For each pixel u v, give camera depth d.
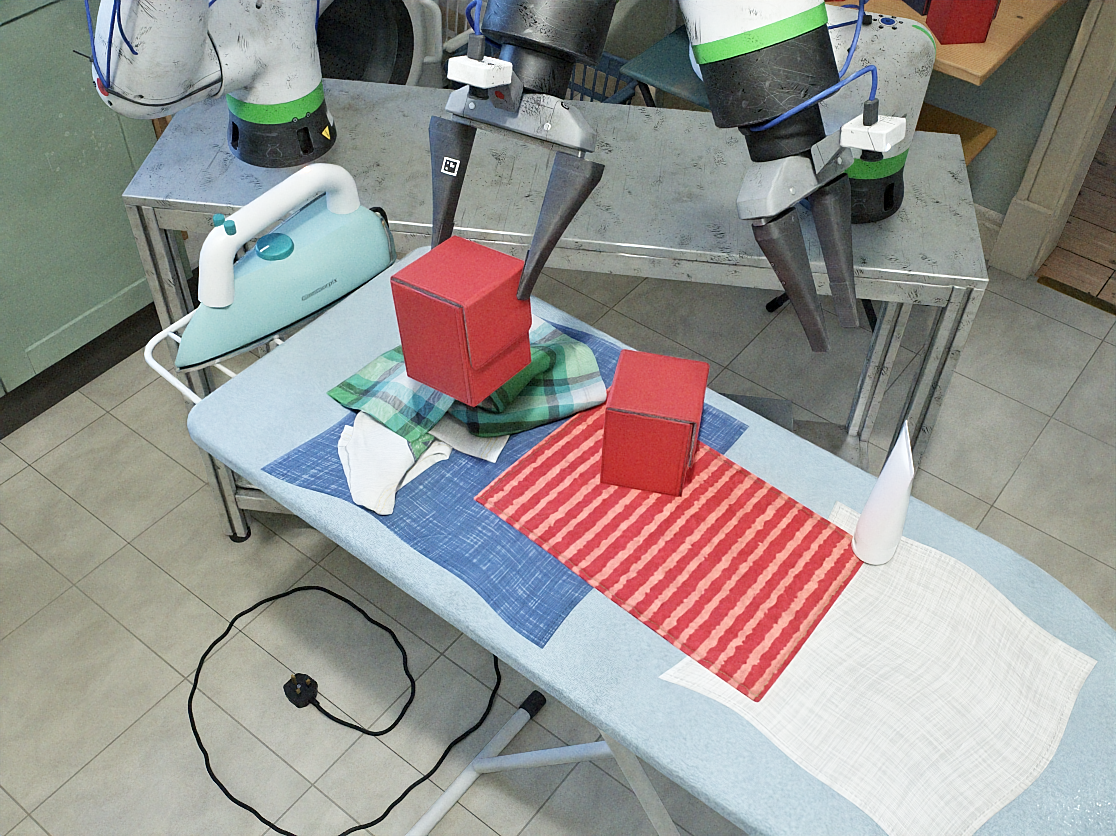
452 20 3.438
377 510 1.067
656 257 1.539
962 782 0.904
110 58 1.337
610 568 1.035
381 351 1.228
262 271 1.230
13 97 1.920
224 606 2.045
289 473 1.108
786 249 0.895
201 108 1.732
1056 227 2.665
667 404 1.030
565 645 0.983
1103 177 3.016
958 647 0.989
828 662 0.976
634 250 1.532
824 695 0.954
